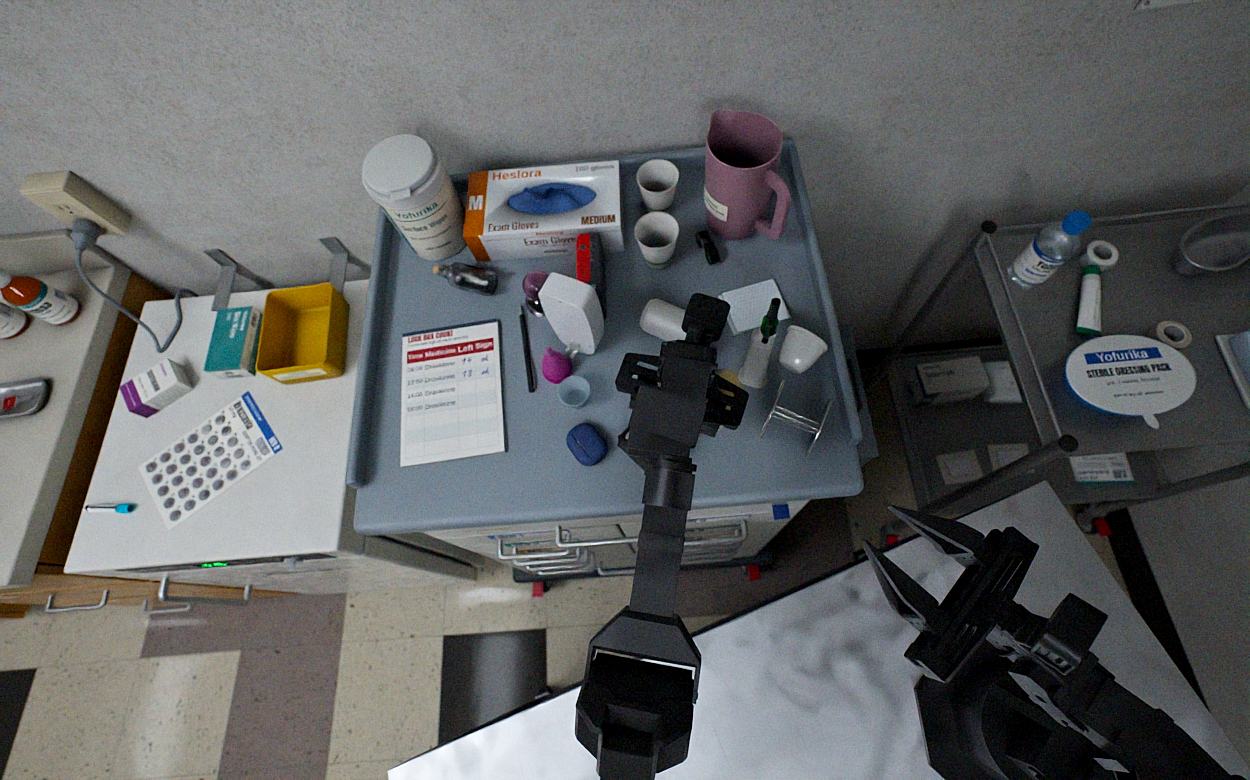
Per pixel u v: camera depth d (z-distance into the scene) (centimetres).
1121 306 103.5
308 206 110.0
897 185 115.9
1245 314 101.3
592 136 99.4
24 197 103.5
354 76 85.8
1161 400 93.1
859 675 77.5
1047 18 84.8
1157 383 94.2
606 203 90.5
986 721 67.6
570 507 79.8
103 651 177.6
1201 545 141.4
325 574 127.9
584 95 91.7
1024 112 100.7
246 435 108.6
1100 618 41.9
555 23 80.5
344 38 80.4
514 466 82.6
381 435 85.8
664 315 84.2
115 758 166.3
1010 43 88.1
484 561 176.2
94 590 126.4
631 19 80.7
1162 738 46.6
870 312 164.0
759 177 80.8
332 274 121.0
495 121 95.1
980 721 67.8
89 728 169.7
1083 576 80.1
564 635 170.2
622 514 80.8
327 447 106.7
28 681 175.9
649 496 55.1
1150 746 46.4
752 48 86.0
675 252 94.2
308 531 101.0
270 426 109.1
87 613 182.3
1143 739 46.7
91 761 166.4
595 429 82.0
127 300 121.8
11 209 105.9
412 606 176.2
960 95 96.4
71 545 103.1
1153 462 152.8
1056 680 48.1
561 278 75.7
